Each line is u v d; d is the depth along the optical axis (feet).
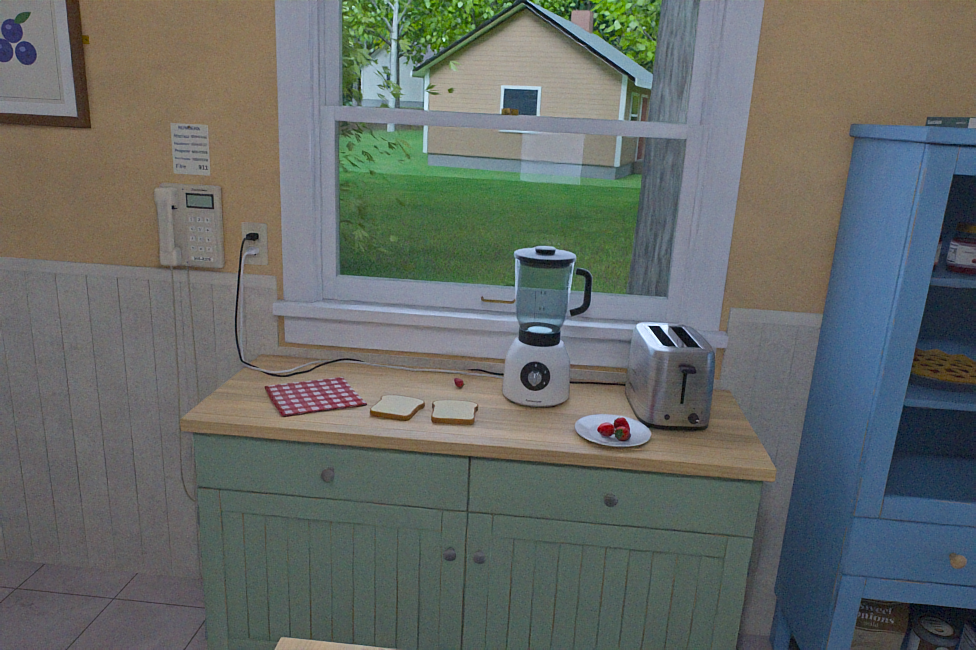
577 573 5.511
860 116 5.846
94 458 7.298
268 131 6.296
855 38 5.699
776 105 5.879
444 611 5.679
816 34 5.716
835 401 5.843
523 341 5.878
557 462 5.185
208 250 6.489
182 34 6.143
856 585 5.524
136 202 6.570
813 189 6.026
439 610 5.684
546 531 5.415
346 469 5.423
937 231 4.791
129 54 6.226
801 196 6.049
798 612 6.311
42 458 7.351
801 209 6.077
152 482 7.312
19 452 7.356
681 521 5.295
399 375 6.448
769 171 6.019
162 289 6.750
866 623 5.635
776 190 6.054
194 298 6.746
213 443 5.464
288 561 5.717
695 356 5.434
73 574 7.542
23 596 7.179
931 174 4.701
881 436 5.196
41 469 7.387
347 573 5.691
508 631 5.703
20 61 6.281
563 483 5.297
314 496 5.508
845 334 5.743
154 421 7.126
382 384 6.221
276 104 6.228
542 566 5.522
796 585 6.404
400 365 6.698
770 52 5.779
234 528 5.673
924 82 5.739
